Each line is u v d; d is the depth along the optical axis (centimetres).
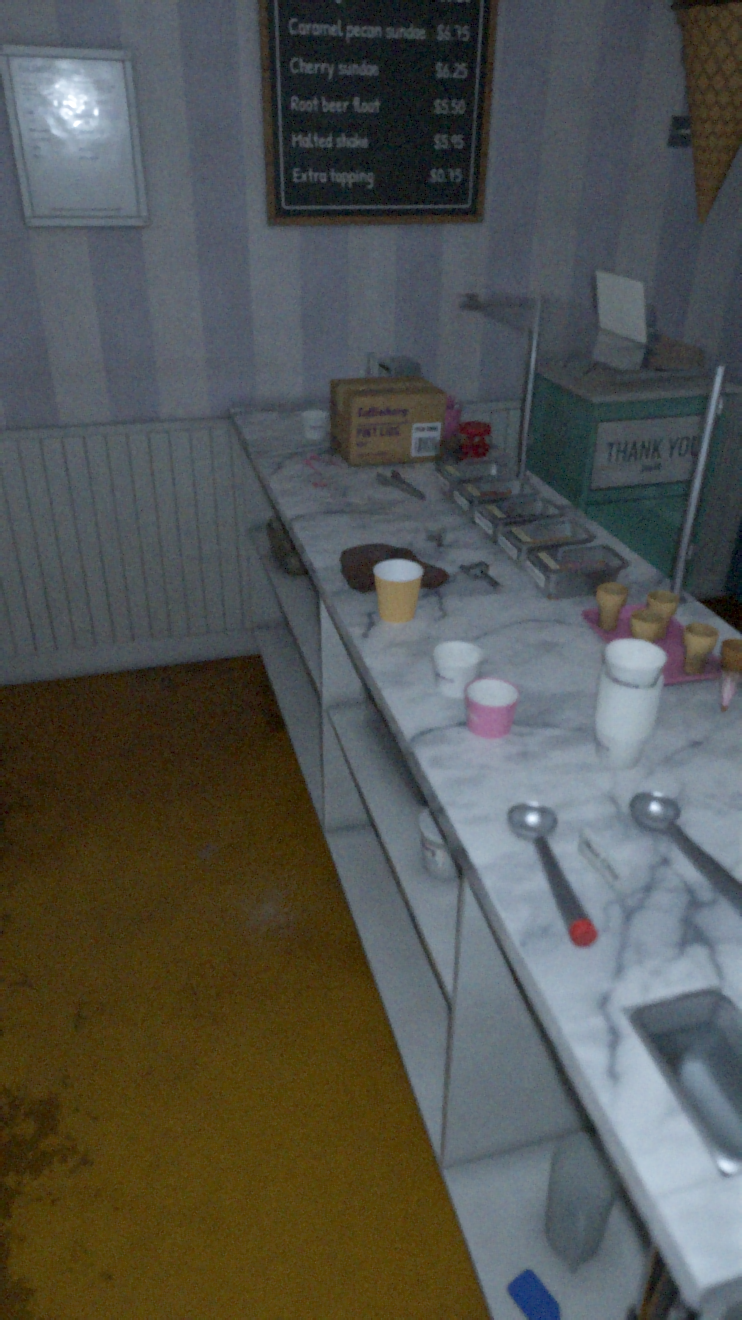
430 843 164.1
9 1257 159.2
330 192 269.1
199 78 248.0
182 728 295.4
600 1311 142.4
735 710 144.5
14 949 216.6
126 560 306.4
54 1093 185.2
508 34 263.1
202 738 290.8
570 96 275.3
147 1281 156.1
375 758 199.5
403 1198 168.2
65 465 286.3
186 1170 172.1
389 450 242.9
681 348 325.0
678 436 287.5
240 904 229.6
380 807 185.3
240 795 266.6
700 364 330.1
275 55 249.4
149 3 237.5
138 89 245.5
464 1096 151.6
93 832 252.0
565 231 294.0
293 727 275.7
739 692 149.1
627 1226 153.1
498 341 305.5
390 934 206.1
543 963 100.4
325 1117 181.3
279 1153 175.0
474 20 258.3
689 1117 85.7
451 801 124.0
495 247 290.5
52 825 254.3
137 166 252.3
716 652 160.3
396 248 282.4
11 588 300.4
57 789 267.9
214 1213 165.5
